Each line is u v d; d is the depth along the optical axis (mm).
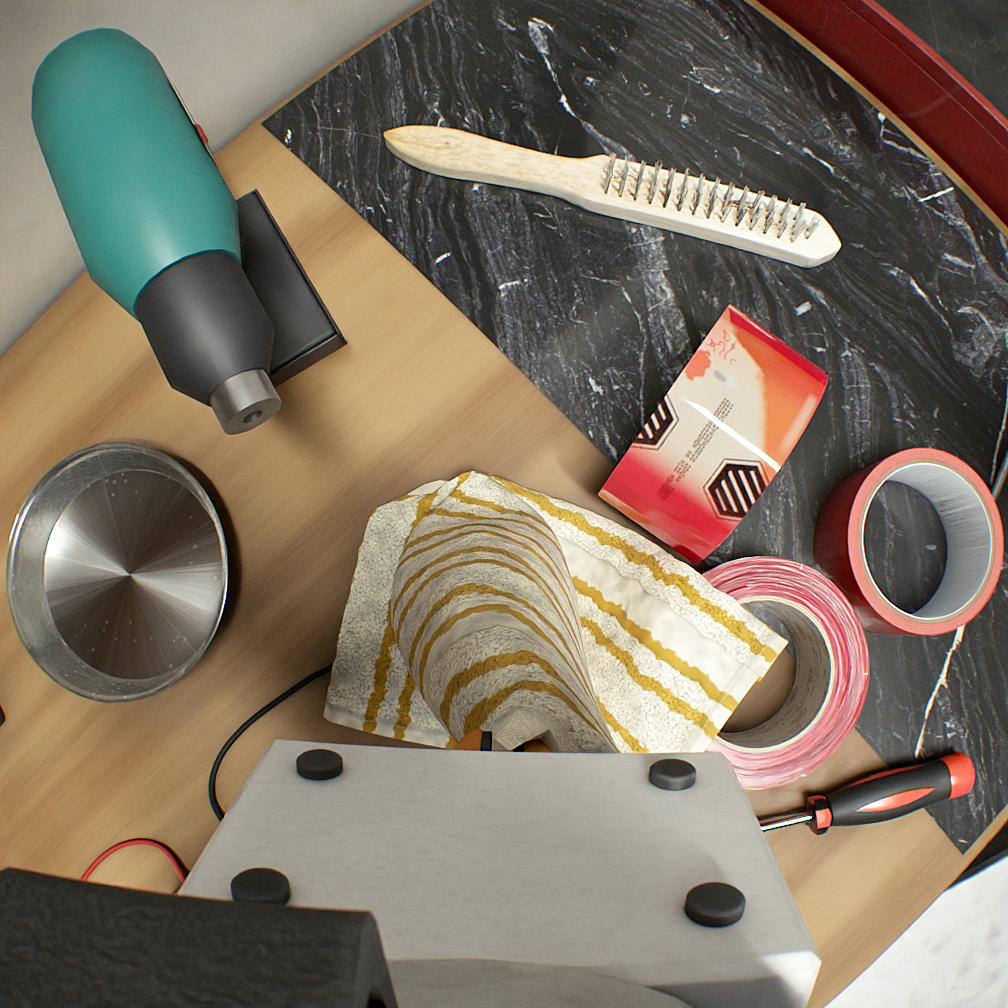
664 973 67
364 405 493
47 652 449
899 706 461
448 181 508
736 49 518
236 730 472
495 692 191
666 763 104
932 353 486
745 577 414
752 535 476
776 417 362
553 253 500
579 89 515
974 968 568
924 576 470
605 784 102
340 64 524
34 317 513
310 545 484
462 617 247
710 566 458
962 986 567
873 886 448
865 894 448
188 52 424
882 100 517
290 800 96
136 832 466
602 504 482
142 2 362
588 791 100
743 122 509
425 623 288
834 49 513
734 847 86
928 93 472
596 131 511
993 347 486
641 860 85
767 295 493
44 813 468
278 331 435
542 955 69
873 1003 570
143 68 278
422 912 75
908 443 480
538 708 162
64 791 470
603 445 485
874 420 482
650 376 489
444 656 243
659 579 415
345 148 514
